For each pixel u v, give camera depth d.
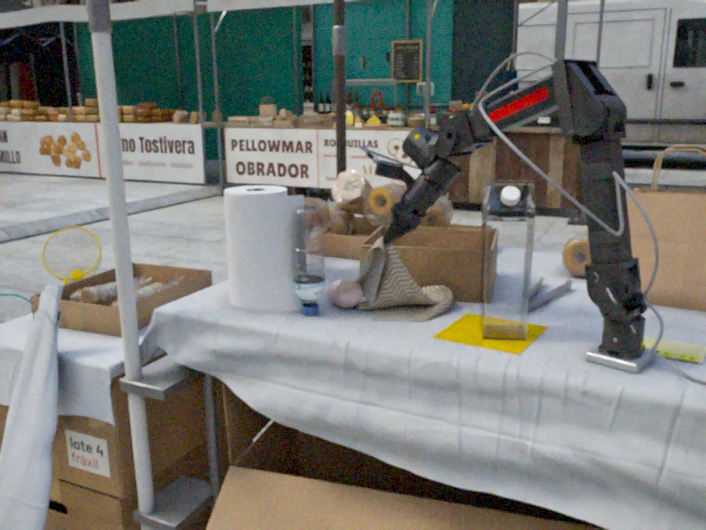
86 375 1.408
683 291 1.316
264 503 1.322
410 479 1.682
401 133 6.905
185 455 1.664
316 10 9.414
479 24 8.500
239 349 1.266
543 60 9.628
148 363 1.495
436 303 1.328
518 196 1.097
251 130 7.695
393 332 1.212
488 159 6.617
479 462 1.090
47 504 1.343
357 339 1.179
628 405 0.979
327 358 1.191
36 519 1.333
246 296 1.344
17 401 1.396
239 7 7.308
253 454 1.494
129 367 1.343
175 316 1.334
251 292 1.335
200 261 4.926
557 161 6.335
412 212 1.294
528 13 9.651
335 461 1.735
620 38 9.157
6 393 1.524
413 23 8.852
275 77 9.969
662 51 8.954
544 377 1.030
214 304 1.382
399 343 1.158
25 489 1.347
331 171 7.352
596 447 1.001
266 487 1.343
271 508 1.312
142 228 6.158
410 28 8.885
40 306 1.434
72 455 1.506
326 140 7.299
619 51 9.181
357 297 1.322
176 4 7.626
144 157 8.487
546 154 6.364
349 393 1.188
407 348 1.136
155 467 1.551
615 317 1.026
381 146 7.033
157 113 8.726
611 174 1.002
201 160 8.109
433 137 1.226
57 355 1.416
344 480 1.740
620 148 1.029
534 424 1.051
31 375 1.403
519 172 6.513
